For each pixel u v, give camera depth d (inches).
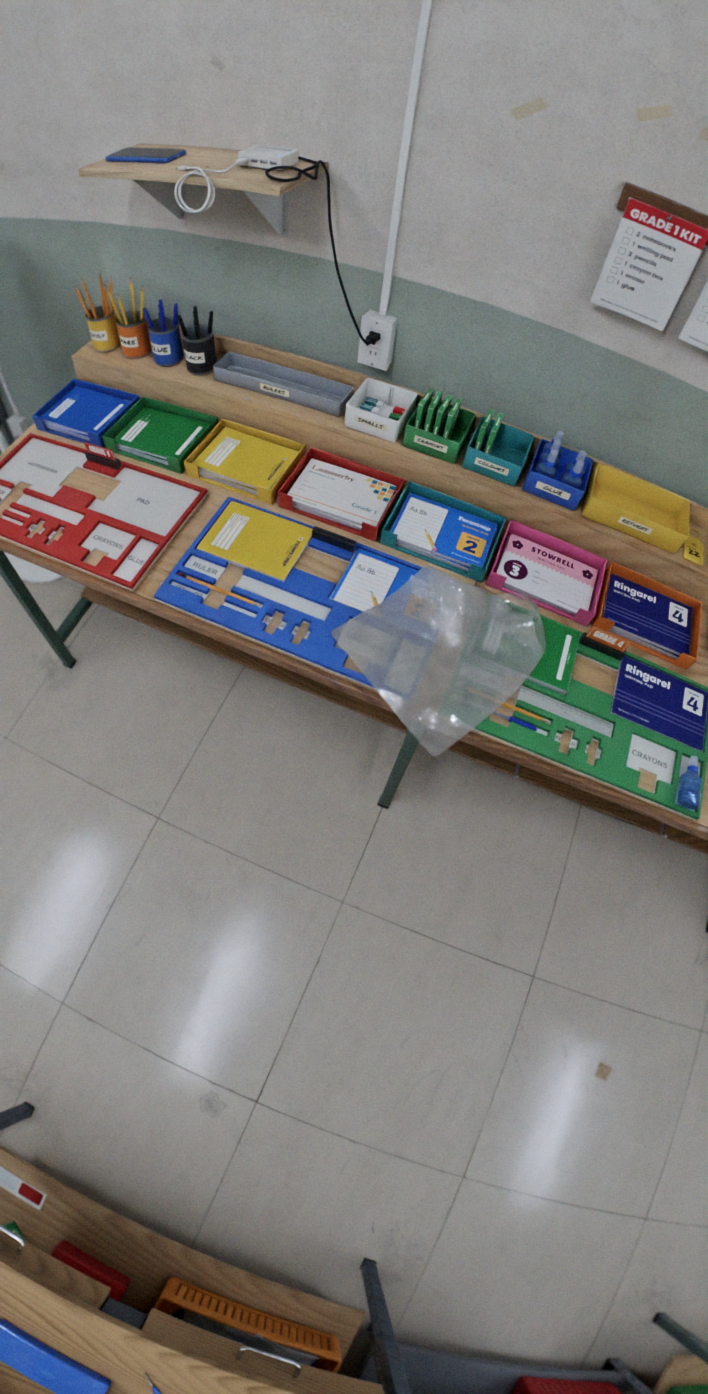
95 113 33.59
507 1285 45.36
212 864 63.34
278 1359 23.77
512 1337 42.23
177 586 43.40
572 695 42.49
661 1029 59.64
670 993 61.64
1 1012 52.77
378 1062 55.89
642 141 26.34
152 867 62.32
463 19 22.97
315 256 41.88
